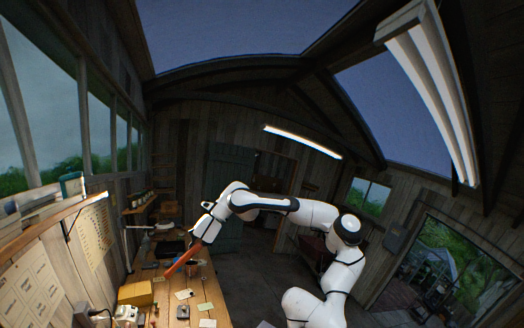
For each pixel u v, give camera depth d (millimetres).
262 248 3679
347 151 1748
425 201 1144
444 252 3204
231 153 1814
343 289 494
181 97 719
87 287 602
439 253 3466
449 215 899
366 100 605
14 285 204
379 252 2181
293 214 522
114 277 919
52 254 347
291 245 3520
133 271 1155
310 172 2291
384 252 2090
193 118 1322
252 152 1900
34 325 284
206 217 627
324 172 2296
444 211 947
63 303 430
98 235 663
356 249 480
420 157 791
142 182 1362
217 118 1392
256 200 498
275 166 3770
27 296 255
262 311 2227
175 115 1218
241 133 1645
